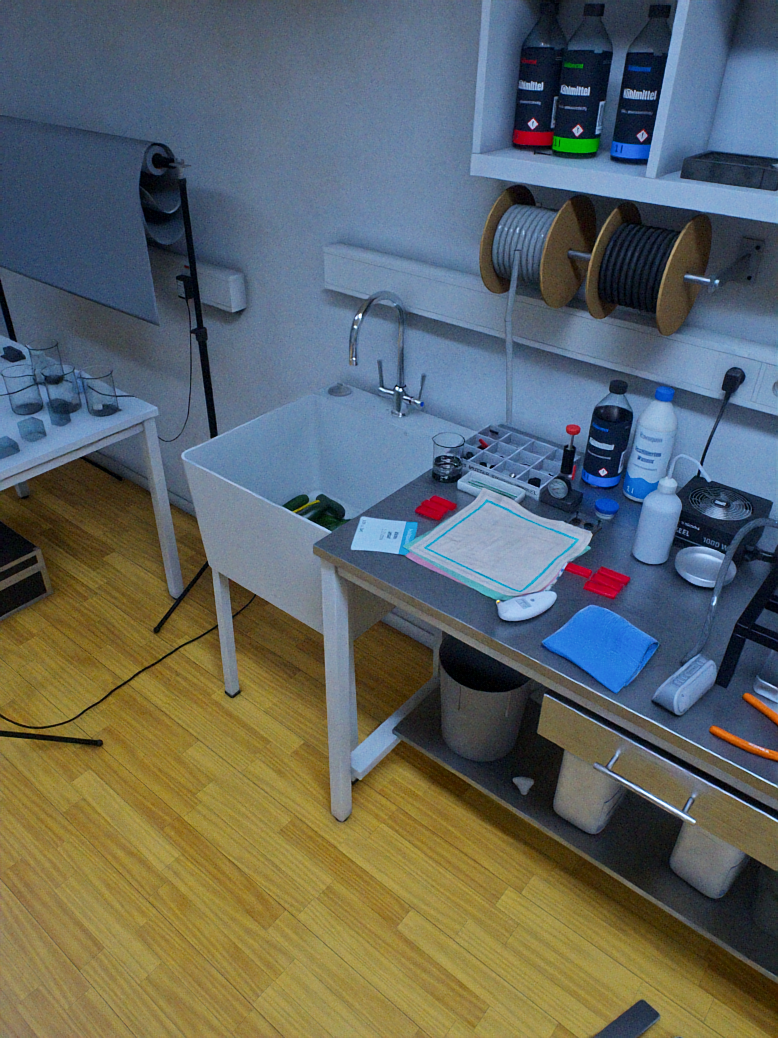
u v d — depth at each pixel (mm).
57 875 1927
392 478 2158
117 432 2337
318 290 2229
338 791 1980
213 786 2147
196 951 1778
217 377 2726
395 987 1718
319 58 1888
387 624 2705
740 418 1613
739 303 1516
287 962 1760
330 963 1759
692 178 1294
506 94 1477
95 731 2302
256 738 2287
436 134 1776
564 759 1734
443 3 1633
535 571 1484
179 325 2737
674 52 1200
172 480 3246
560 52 1419
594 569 1498
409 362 2127
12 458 2128
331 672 1748
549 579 1463
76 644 2606
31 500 3336
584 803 1745
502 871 1948
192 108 2235
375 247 2029
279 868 1948
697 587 1456
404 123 1816
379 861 1967
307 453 2302
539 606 1373
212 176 2304
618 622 1328
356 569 1499
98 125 2542
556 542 1563
